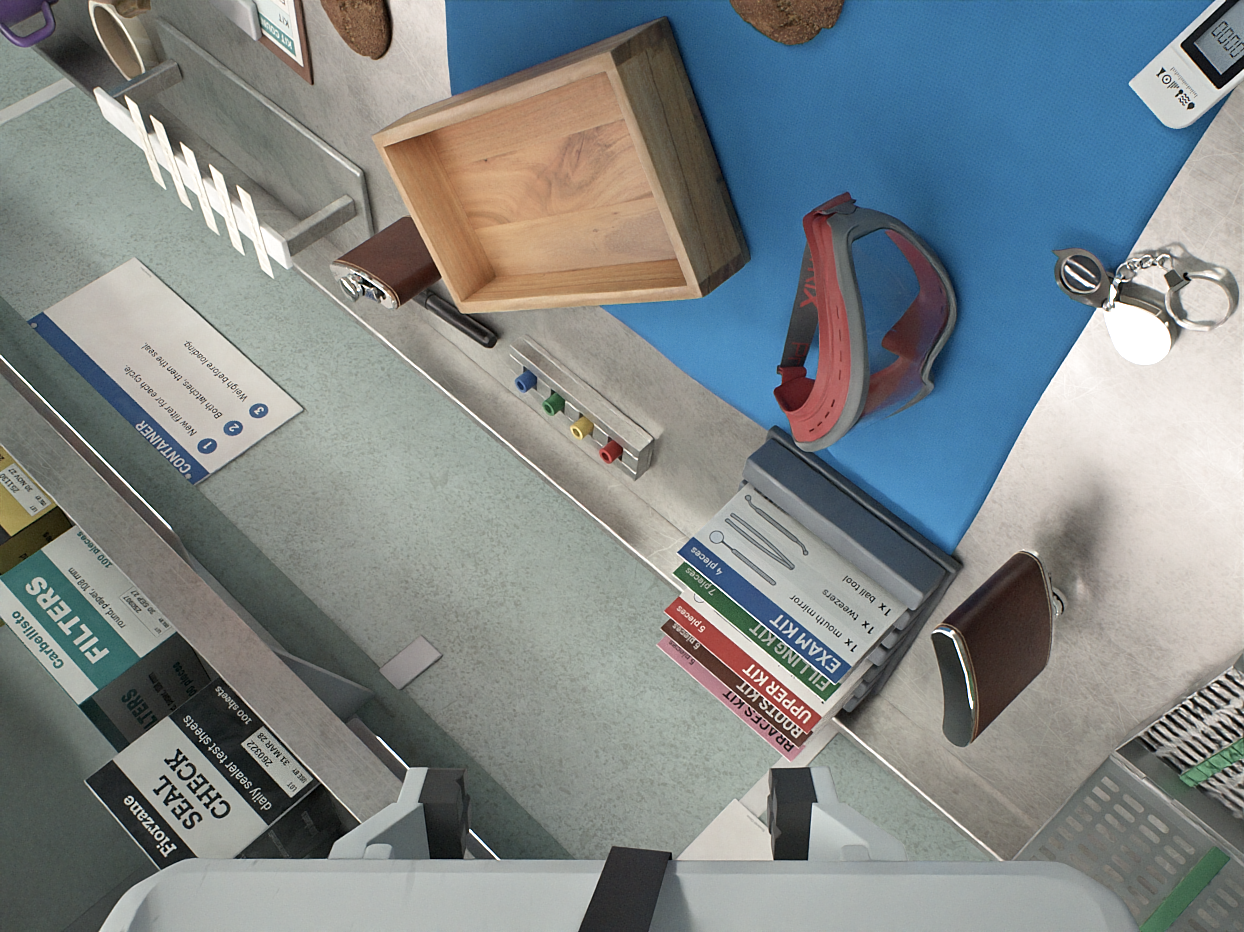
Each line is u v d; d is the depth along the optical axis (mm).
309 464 1119
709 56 632
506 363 1041
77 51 1283
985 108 531
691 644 889
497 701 1006
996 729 846
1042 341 591
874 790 979
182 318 1195
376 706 992
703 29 623
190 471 1104
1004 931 202
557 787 970
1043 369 602
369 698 991
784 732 857
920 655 856
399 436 1139
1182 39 437
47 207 1271
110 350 1172
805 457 789
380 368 1179
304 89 990
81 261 1234
